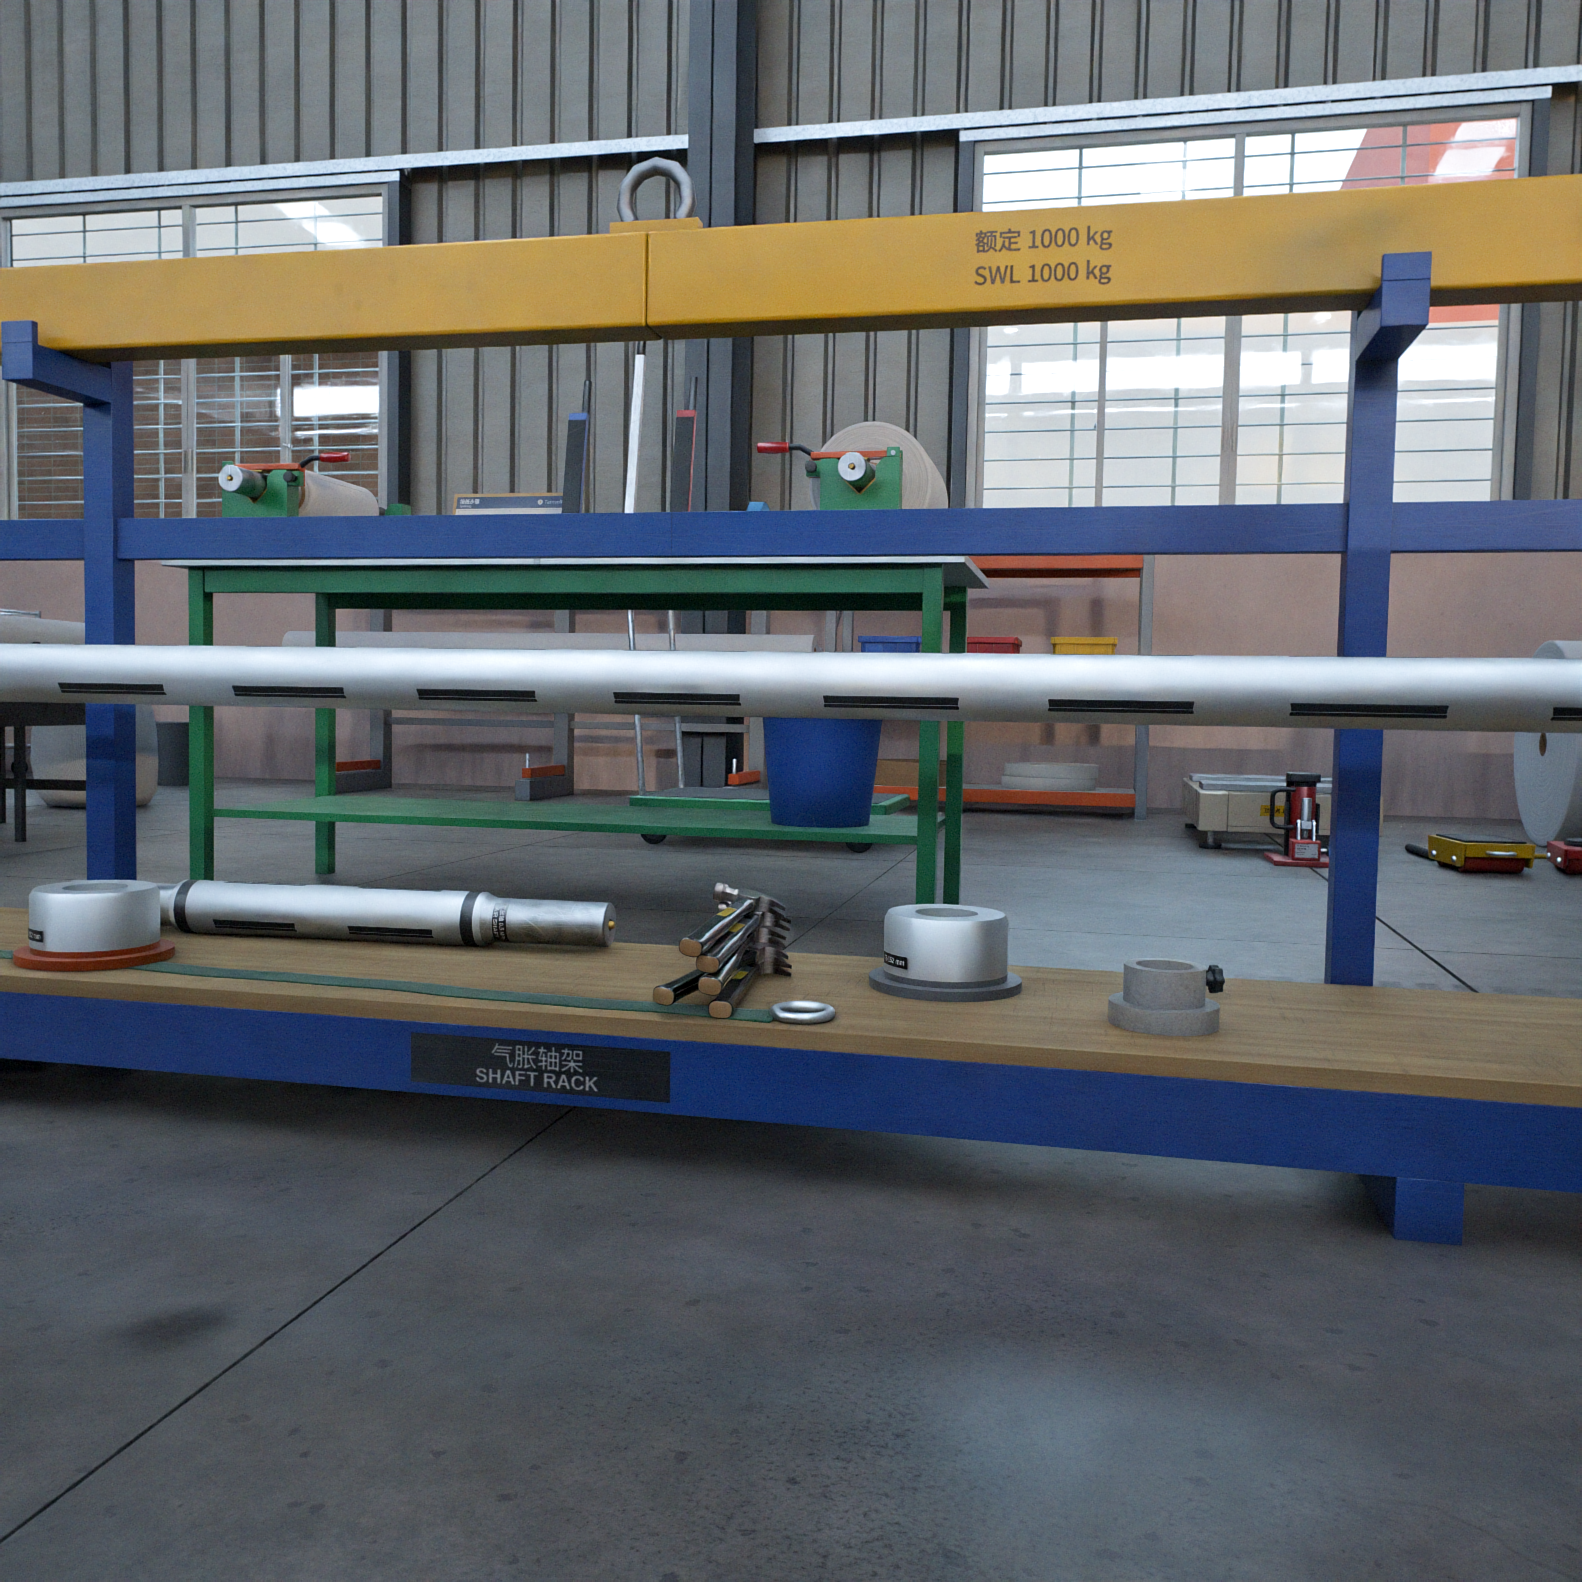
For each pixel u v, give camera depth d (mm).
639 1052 1509
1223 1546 849
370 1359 1067
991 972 1657
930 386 7640
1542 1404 1032
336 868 4095
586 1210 1385
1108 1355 1095
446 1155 1544
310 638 7305
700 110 7271
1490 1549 852
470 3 8119
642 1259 1266
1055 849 5029
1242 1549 846
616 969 1785
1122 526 1817
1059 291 1700
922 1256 1284
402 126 8255
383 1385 1027
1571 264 1577
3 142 8843
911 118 7428
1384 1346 1121
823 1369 1063
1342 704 1426
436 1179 1466
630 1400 1011
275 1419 977
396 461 8194
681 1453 941
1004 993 1647
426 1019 1564
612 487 8067
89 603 2150
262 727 8446
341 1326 1122
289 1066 1605
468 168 8169
